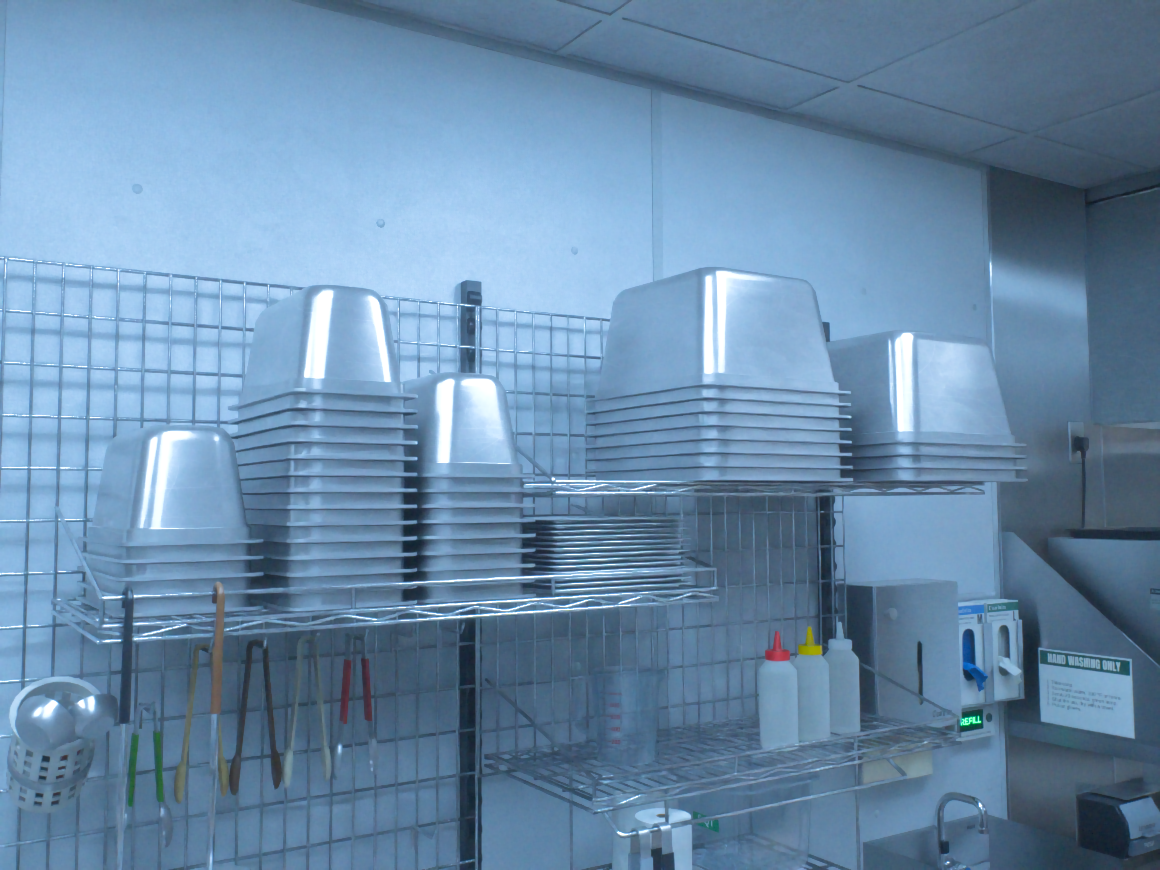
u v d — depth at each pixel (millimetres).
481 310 1987
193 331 1735
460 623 1949
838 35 2065
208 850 1262
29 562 1589
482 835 1953
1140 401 2920
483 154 2041
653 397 1775
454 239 1997
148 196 1710
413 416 1535
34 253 1618
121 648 1648
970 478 1847
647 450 1784
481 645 1931
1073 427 2979
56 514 1572
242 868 1268
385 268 1919
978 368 1921
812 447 1774
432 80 1993
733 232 2365
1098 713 2547
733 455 1678
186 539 1321
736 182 2378
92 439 1645
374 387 1411
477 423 1507
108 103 1687
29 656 1581
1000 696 2639
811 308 1820
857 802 1963
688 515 2250
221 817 1712
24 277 1608
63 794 1452
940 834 2525
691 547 2249
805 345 1795
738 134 2390
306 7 1870
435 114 1992
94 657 1628
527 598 1514
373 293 1448
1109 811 2300
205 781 1702
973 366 1915
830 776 2420
